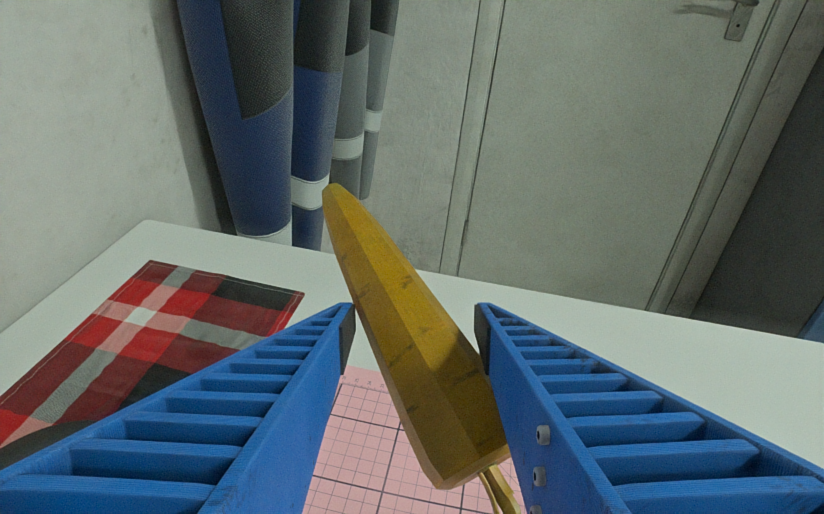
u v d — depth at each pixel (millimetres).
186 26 497
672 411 78
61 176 413
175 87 555
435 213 1499
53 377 343
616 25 1143
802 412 386
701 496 52
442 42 1229
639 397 81
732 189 1285
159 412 74
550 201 1427
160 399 79
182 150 597
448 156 1394
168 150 567
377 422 344
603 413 81
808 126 1071
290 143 658
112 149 472
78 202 440
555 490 68
